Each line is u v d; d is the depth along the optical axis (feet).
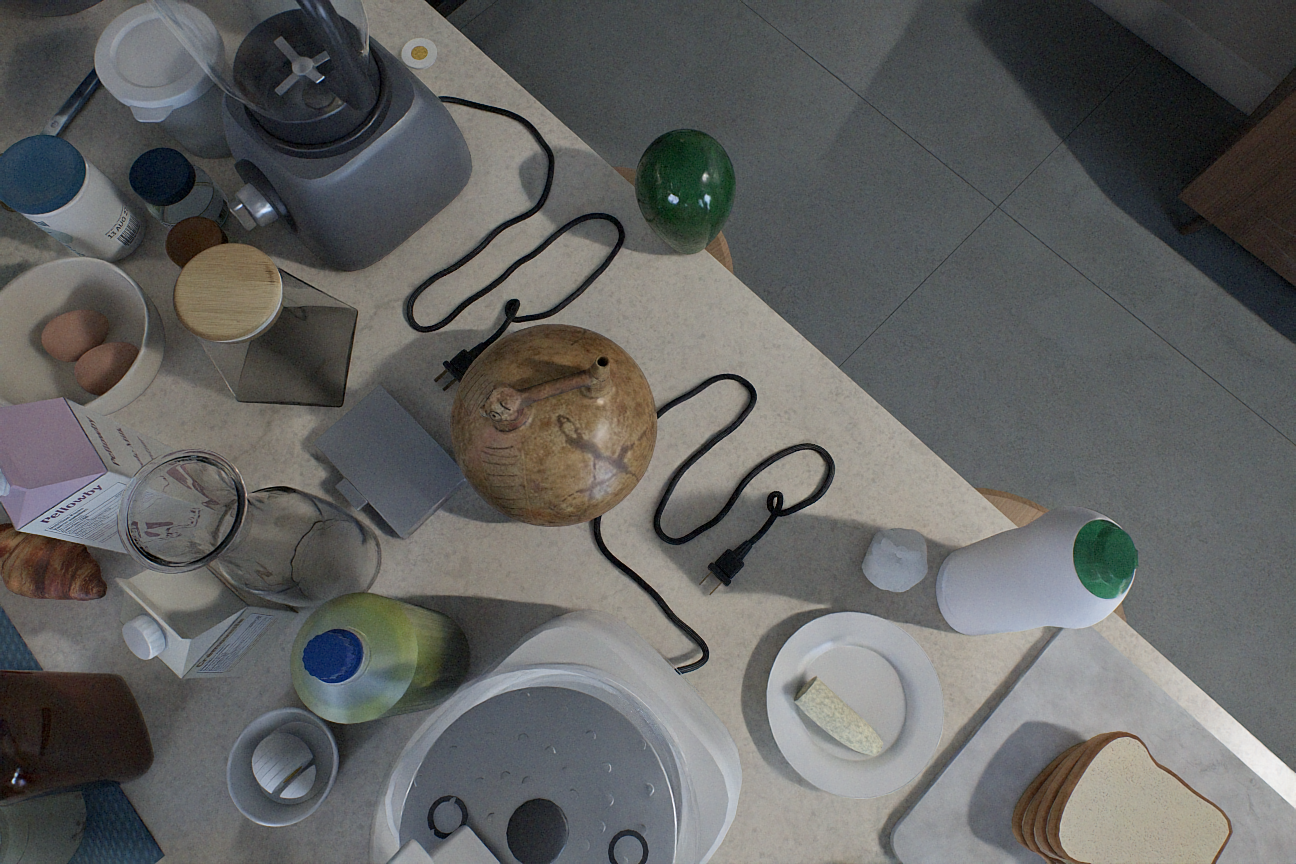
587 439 2.245
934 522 2.569
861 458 2.622
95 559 2.521
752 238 6.178
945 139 6.417
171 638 2.064
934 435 5.777
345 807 2.340
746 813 2.342
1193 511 5.645
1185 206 6.273
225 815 2.332
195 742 2.383
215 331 2.207
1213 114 6.492
